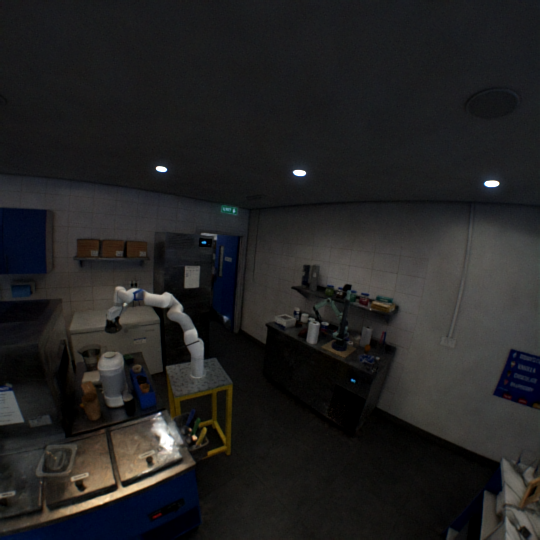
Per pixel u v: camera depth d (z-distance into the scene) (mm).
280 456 1599
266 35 440
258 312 3835
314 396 2129
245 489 1250
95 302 2407
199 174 1929
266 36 444
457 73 411
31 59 358
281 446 1715
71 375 1161
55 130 870
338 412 1904
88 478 532
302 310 3066
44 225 1659
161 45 459
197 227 3295
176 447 816
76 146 1135
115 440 758
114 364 980
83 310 2303
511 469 558
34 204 1725
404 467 1402
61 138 981
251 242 3956
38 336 685
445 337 1683
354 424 1771
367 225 2310
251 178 1974
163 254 2424
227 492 1205
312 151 1240
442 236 1718
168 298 1351
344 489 1261
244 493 1214
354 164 1338
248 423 1980
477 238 1480
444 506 949
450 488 1087
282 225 3343
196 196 3055
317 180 1822
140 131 1039
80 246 2004
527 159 650
